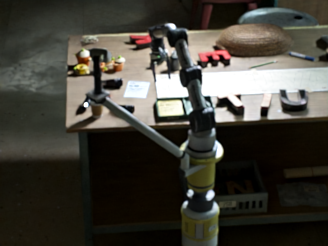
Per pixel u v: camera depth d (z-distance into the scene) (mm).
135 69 4096
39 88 5590
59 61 5955
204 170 3283
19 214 4353
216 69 4100
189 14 6730
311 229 4251
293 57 4223
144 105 3774
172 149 3110
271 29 4285
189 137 3246
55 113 5291
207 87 3921
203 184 3317
